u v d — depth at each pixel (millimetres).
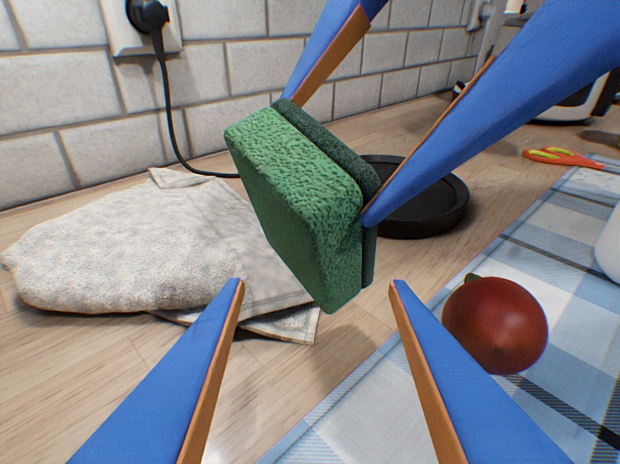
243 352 235
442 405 71
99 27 379
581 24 98
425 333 91
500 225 375
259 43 518
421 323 95
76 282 248
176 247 274
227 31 477
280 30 533
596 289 290
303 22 555
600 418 199
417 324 95
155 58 429
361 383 216
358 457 180
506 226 373
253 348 237
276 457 180
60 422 194
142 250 269
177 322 254
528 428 66
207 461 179
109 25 375
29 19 339
